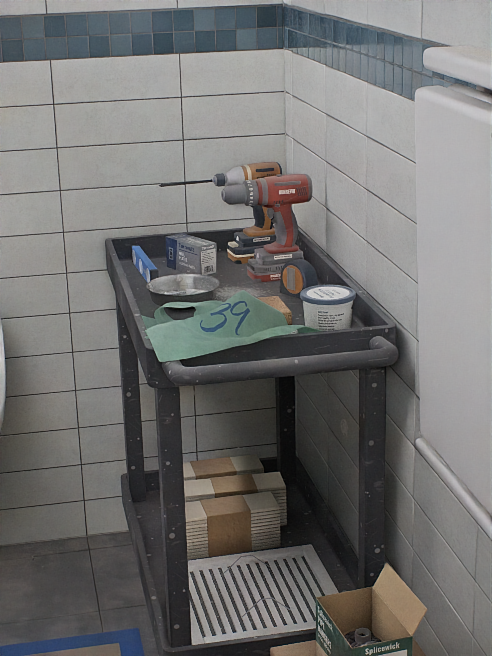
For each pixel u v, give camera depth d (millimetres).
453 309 1606
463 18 1784
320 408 2879
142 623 2801
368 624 1975
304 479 2960
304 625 2407
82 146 2897
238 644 2291
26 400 3062
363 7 2263
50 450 3116
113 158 2918
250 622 2452
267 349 2119
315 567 2621
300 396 3077
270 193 2575
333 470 2806
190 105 2916
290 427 2991
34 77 2824
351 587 2569
